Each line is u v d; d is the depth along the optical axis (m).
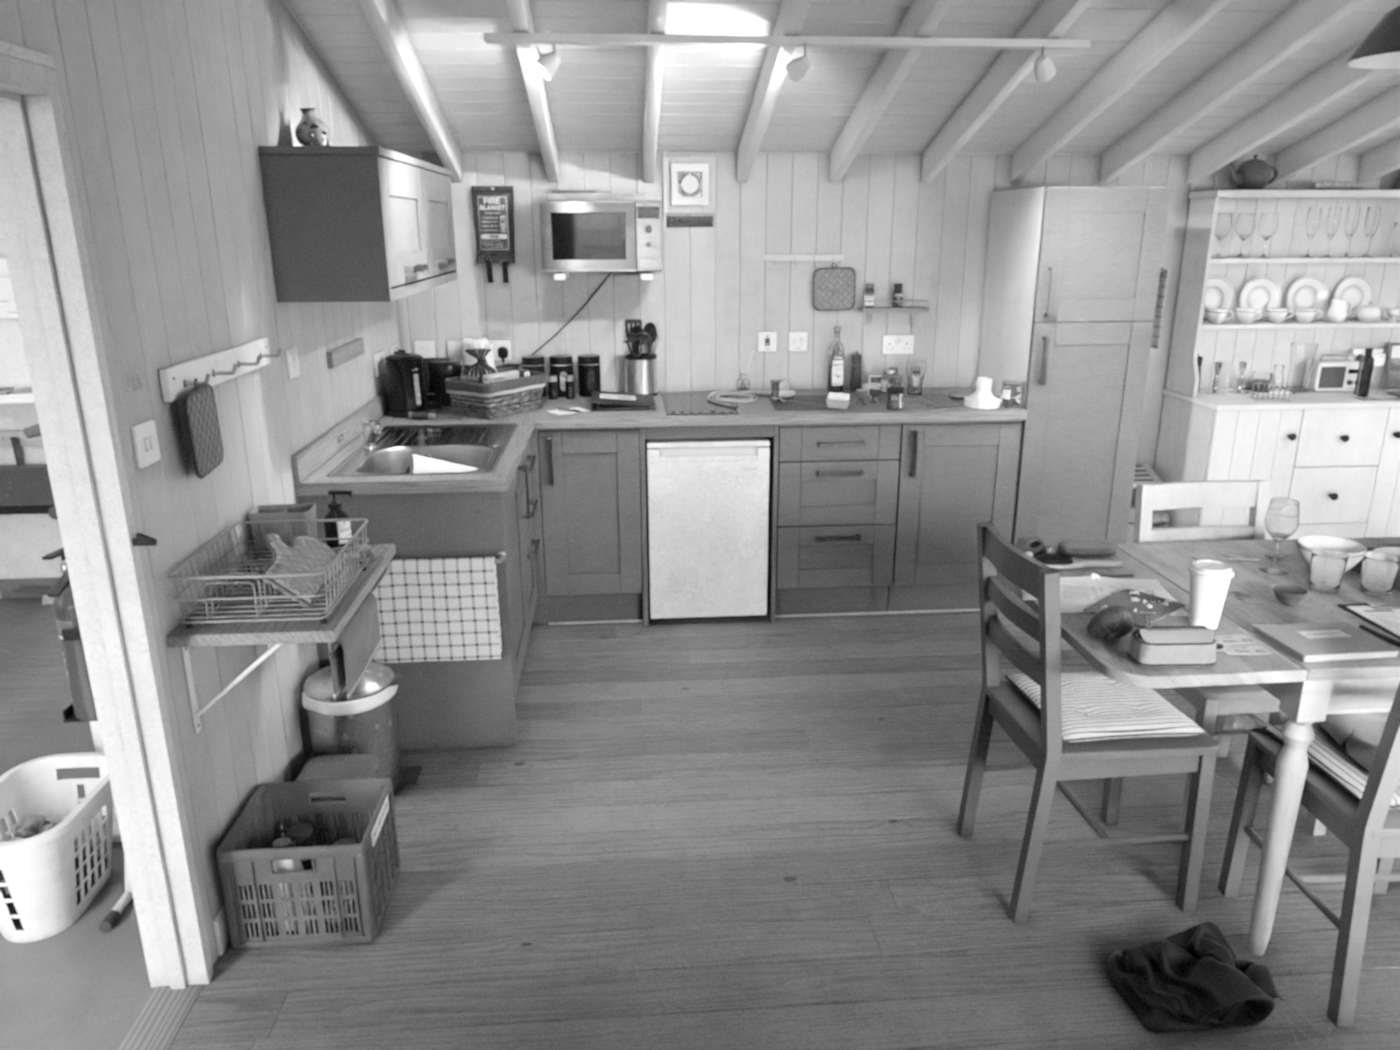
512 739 3.250
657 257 4.026
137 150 2.028
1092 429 4.122
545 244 3.977
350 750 2.838
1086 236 3.891
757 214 4.334
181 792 2.123
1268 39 3.241
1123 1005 2.166
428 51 3.285
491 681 3.185
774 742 3.271
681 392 4.508
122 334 1.949
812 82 3.591
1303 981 2.233
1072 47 3.054
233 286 2.510
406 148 4.122
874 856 2.679
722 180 4.282
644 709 3.497
